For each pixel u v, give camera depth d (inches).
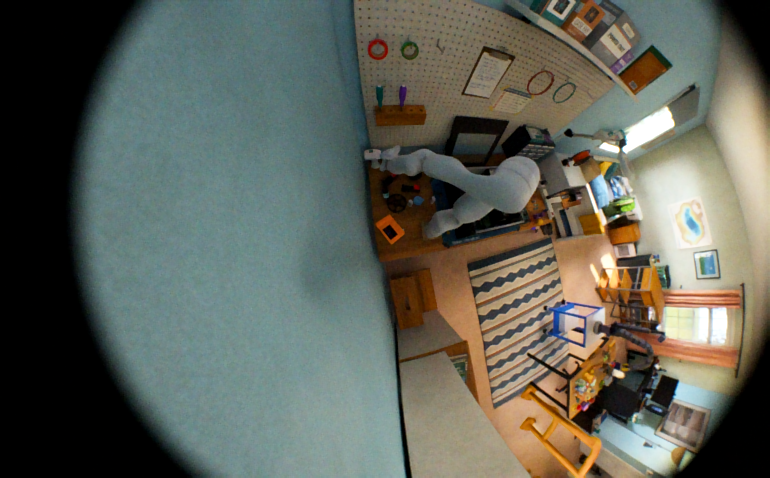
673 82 16.65
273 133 5.39
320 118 11.25
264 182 4.88
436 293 64.97
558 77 22.60
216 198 2.70
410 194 40.48
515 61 19.98
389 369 20.95
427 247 37.70
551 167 51.81
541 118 34.98
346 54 16.22
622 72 18.07
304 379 4.08
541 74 22.26
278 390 2.71
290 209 6.68
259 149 4.55
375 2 10.63
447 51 18.07
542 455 40.74
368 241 32.10
